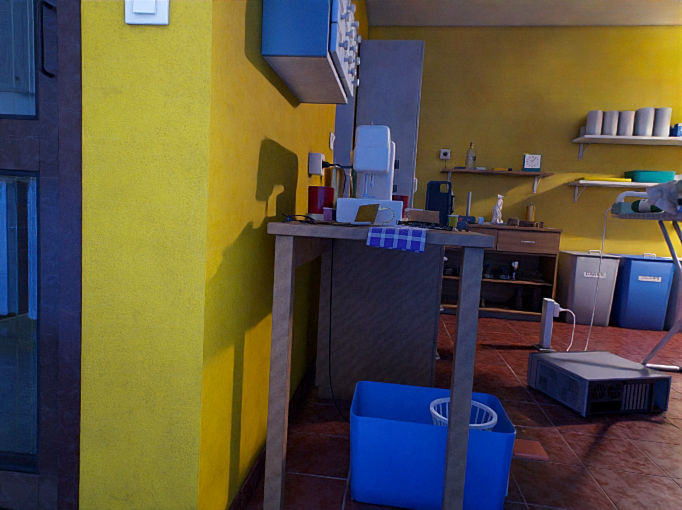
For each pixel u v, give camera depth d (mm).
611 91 3855
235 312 1044
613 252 3960
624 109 3854
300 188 1657
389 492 1246
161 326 881
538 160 3828
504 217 4048
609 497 1365
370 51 3318
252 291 1162
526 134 3966
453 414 1080
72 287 893
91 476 927
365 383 1488
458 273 3823
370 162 1307
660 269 3584
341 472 1404
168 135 846
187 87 834
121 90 850
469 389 1070
